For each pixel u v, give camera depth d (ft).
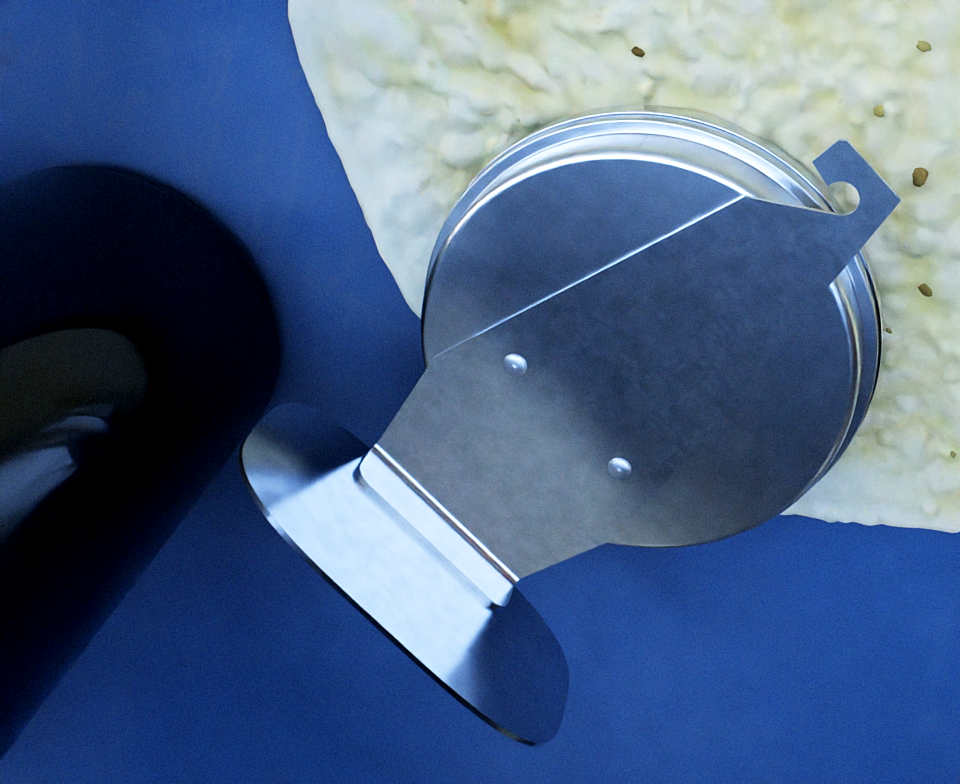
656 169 0.661
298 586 0.861
